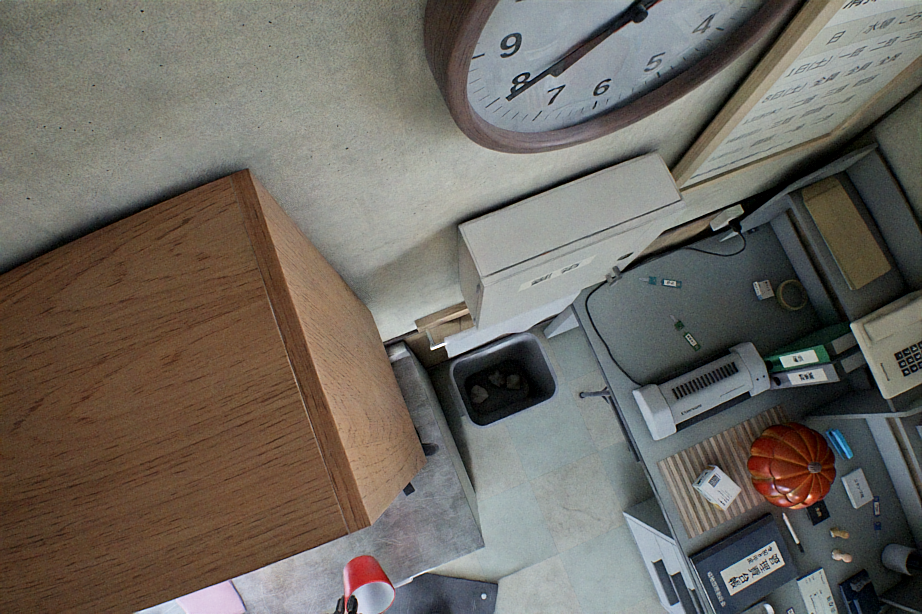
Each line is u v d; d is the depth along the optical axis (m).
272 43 0.303
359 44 0.333
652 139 0.697
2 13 0.205
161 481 0.344
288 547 0.336
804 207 1.186
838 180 1.202
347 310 0.628
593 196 0.697
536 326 2.182
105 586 0.329
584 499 2.063
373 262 0.728
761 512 1.388
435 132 0.473
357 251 0.667
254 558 0.334
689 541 1.374
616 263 0.893
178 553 0.334
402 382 1.362
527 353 1.972
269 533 0.338
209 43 0.283
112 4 0.233
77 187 0.344
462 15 0.279
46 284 0.372
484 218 0.691
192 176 0.391
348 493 0.343
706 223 1.465
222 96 0.327
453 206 0.651
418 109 0.429
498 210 0.692
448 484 1.310
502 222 0.689
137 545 0.335
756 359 1.397
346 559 1.273
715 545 1.352
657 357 1.476
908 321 1.046
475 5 0.269
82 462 0.346
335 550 1.277
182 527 0.338
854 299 1.141
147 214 0.383
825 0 0.439
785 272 1.528
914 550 1.297
